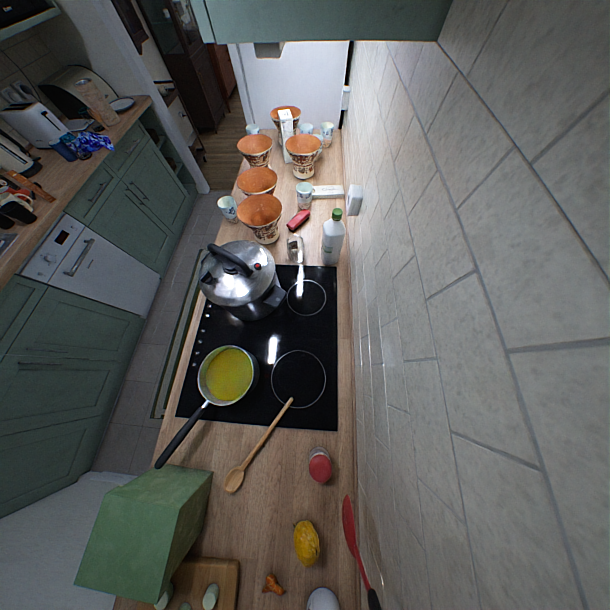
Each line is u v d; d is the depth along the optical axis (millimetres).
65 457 1009
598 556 75
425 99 228
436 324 197
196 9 195
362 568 213
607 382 77
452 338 173
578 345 88
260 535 419
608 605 71
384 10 190
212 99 2515
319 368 560
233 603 363
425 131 227
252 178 749
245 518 432
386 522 277
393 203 320
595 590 74
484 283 142
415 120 252
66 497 939
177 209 1828
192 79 2194
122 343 1333
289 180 909
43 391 916
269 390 539
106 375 1231
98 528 320
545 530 93
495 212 134
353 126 720
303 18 198
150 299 1561
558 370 94
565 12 93
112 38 1118
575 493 84
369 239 457
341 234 552
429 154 218
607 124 79
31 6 868
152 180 1513
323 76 894
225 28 207
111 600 547
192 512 380
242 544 413
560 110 96
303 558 356
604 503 75
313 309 634
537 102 107
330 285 668
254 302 489
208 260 493
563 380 92
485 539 125
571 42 91
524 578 100
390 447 286
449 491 162
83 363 1088
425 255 222
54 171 1013
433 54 212
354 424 489
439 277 195
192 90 2291
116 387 1350
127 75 1279
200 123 2632
